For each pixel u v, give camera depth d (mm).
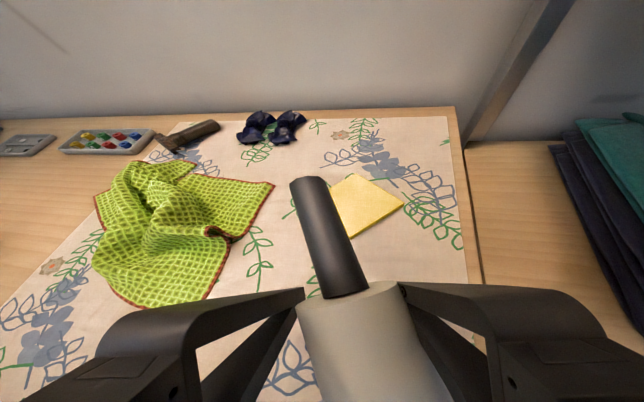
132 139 399
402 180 268
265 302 80
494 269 269
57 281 249
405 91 338
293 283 213
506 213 309
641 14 224
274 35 287
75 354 202
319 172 294
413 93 339
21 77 411
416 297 81
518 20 241
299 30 278
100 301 228
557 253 270
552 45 258
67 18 300
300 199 120
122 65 359
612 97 306
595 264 258
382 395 70
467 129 367
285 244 238
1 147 438
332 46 290
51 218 311
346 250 105
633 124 280
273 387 169
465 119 372
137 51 332
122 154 377
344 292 93
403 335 80
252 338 84
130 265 229
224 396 62
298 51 302
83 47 338
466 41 266
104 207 305
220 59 327
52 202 331
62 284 246
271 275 220
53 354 204
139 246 250
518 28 247
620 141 258
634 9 221
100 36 318
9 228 311
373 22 260
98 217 296
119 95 422
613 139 261
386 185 267
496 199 323
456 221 229
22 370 200
